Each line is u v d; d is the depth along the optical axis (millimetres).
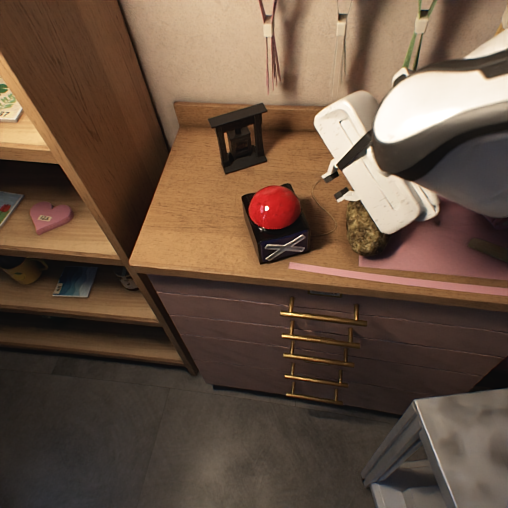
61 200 1086
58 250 999
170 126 1083
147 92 987
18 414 1613
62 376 1675
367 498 1373
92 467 1490
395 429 896
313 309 910
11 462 1528
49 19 655
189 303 988
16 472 1509
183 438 1509
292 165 949
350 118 566
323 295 848
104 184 829
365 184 607
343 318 842
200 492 1418
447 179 392
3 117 748
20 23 600
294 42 856
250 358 1226
